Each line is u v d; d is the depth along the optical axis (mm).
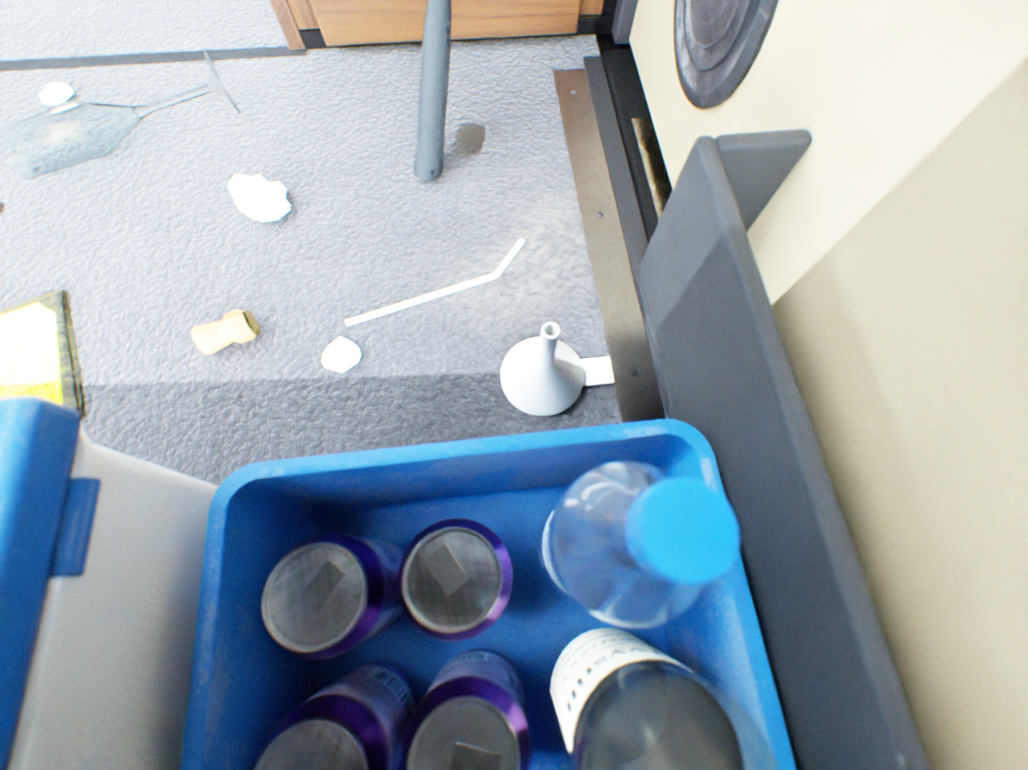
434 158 495
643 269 390
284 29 559
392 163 525
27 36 580
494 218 502
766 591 252
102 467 223
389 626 338
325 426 419
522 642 360
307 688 334
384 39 564
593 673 236
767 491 242
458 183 518
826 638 207
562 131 548
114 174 510
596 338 456
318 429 417
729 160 287
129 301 457
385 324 455
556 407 417
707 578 145
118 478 232
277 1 531
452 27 560
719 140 279
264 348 443
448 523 281
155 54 573
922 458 232
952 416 215
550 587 374
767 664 247
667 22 459
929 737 245
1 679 164
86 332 444
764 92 324
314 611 257
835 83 262
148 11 601
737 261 249
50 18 592
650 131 538
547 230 499
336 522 387
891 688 181
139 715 231
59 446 195
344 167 521
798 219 303
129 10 601
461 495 392
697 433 290
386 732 256
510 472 335
